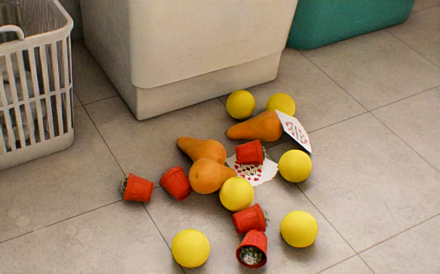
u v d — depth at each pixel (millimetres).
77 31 1460
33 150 1117
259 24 1181
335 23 1441
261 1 1138
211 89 1274
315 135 1220
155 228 1018
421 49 1492
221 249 987
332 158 1168
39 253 969
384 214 1057
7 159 1097
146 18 1034
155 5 1018
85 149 1167
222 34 1149
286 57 1442
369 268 965
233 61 1221
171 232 1012
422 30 1566
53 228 1011
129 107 1257
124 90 1254
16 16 1310
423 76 1399
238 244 996
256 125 1164
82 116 1245
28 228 1009
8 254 966
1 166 1102
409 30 1563
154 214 1042
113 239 997
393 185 1114
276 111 1173
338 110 1287
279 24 1210
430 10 1654
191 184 1039
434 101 1323
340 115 1274
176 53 1124
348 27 1479
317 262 972
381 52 1474
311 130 1232
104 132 1208
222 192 1029
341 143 1203
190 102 1269
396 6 1517
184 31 1094
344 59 1444
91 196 1071
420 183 1120
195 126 1231
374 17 1503
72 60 1404
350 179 1123
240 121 1248
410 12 1641
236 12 1126
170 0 1027
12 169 1118
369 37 1528
